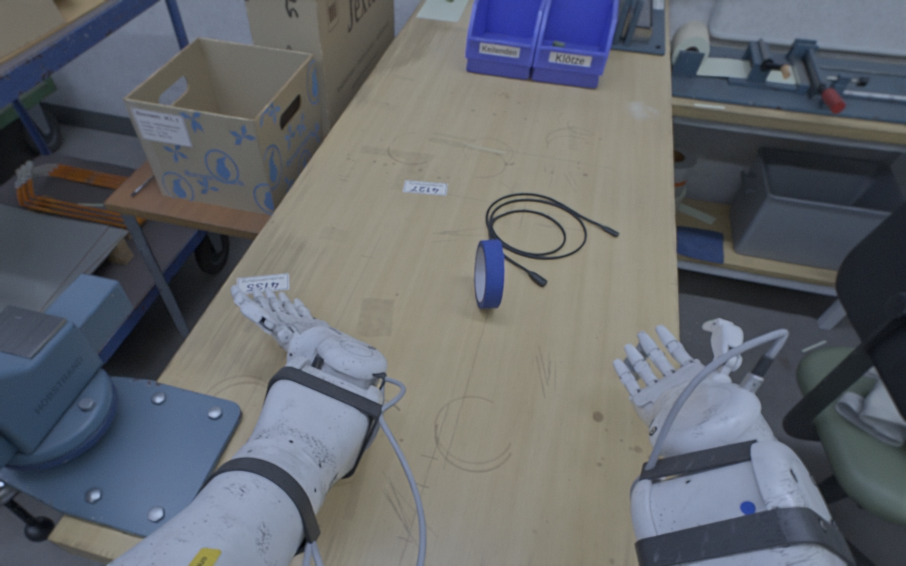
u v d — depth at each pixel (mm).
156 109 972
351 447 454
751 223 1765
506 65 1193
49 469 608
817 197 1897
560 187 967
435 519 592
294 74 1042
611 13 1174
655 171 1002
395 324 763
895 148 1444
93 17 1213
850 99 1457
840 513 1513
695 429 363
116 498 588
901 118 1397
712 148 1954
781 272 1811
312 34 1106
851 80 1374
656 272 836
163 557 281
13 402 515
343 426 448
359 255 850
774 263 1838
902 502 978
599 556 569
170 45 2212
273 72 1148
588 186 970
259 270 827
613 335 756
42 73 1118
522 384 703
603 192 960
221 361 720
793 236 1751
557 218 913
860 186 1837
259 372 709
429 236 880
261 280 812
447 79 1210
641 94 1179
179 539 296
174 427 643
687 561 312
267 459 377
